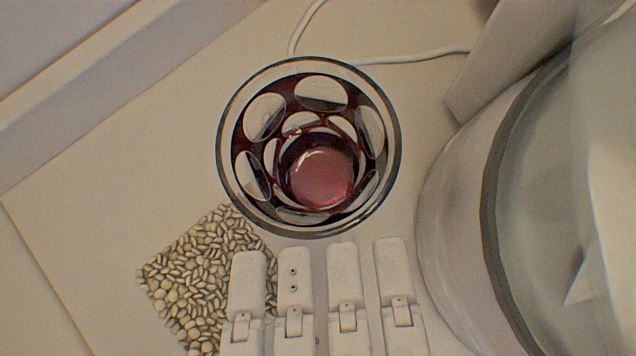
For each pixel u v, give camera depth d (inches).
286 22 15.33
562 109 8.33
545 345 7.73
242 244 13.93
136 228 14.58
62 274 14.51
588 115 8.29
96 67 12.81
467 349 13.35
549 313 7.81
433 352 13.40
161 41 13.66
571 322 7.76
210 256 13.88
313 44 15.14
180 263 13.90
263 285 7.71
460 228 9.01
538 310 7.83
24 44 11.78
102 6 12.37
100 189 14.86
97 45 12.63
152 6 12.70
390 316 6.86
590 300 7.80
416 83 14.70
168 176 14.77
